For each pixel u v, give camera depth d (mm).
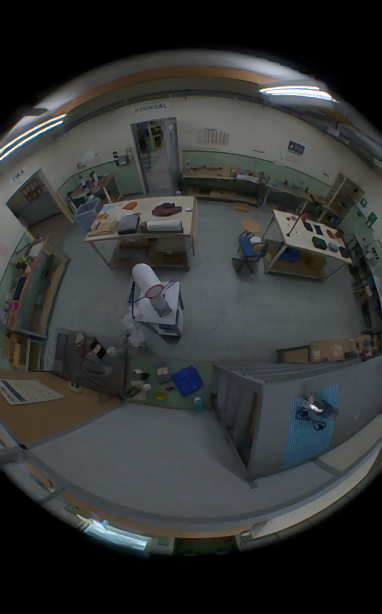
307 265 2449
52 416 458
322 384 380
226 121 1556
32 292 2227
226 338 2210
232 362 2087
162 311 1171
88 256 2803
